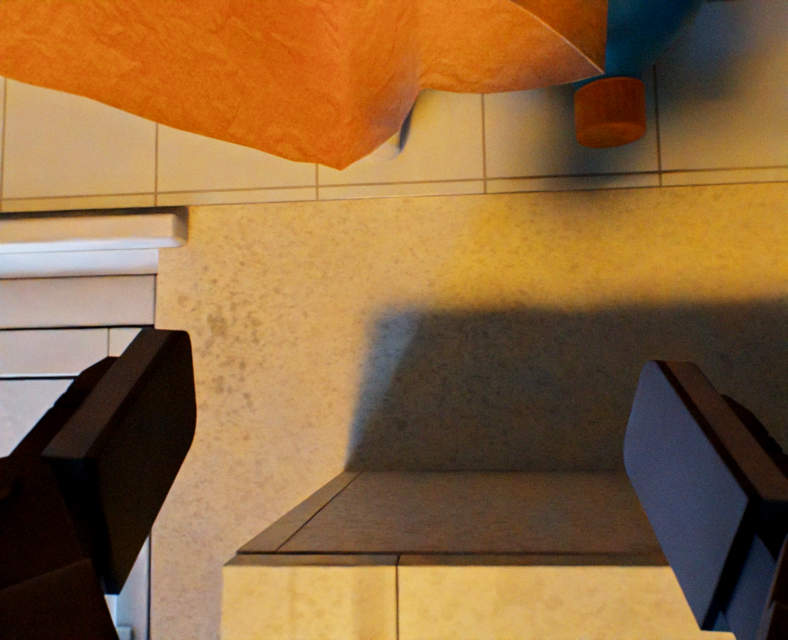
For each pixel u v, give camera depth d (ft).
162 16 0.973
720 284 1.874
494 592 0.839
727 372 1.851
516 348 1.905
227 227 2.007
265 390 1.953
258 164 1.995
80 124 2.054
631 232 1.907
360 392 1.931
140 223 1.912
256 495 1.930
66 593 0.176
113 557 0.280
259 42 1.093
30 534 0.216
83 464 0.258
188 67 1.006
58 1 0.868
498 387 1.900
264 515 1.923
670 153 1.895
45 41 0.869
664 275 1.889
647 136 1.905
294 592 0.859
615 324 1.888
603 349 1.885
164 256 2.015
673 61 1.918
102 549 0.277
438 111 1.963
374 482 1.644
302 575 0.860
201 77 1.020
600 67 0.841
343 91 1.207
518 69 0.912
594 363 1.883
